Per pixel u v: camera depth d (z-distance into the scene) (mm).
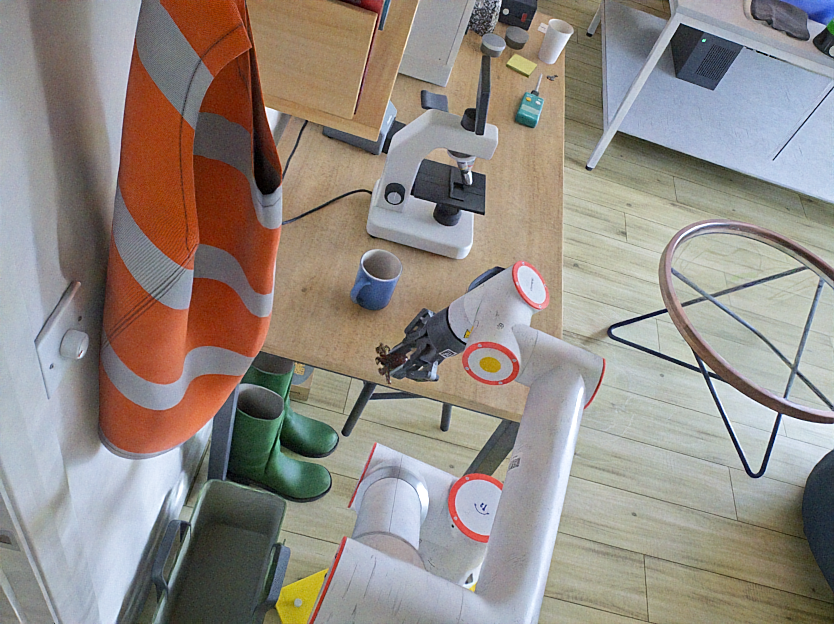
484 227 1640
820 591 2161
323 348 1315
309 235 1481
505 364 964
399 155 1410
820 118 3633
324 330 1340
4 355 547
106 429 866
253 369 1703
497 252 1599
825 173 3293
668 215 3161
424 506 1108
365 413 2130
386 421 2132
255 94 593
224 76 577
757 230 2537
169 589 1517
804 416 2040
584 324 2603
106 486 1048
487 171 1773
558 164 1871
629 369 2523
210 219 712
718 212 3279
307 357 1301
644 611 1972
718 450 2399
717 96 3487
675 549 2119
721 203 3331
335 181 1604
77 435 840
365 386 1946
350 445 2051
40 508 746
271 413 1748
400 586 738
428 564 1234
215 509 1753
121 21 625
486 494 1166
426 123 1356
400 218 1518
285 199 1528
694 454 2362
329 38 869
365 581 730
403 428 2132
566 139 3323
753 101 3555
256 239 669
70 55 549
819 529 2131
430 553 1224
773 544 2222
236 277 772
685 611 2004
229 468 1860
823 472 2196
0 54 454
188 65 508
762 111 3513
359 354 1327
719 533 2195
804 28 2724
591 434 2301
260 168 680
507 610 763
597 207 3061
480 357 969
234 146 636
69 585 945
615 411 2387
